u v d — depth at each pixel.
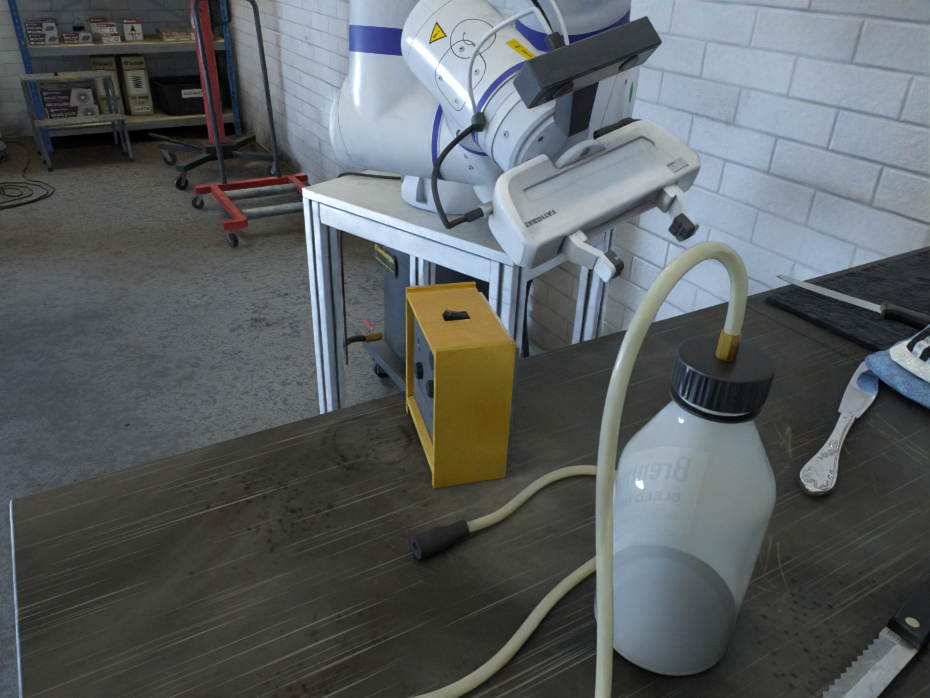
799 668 0.365
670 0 1.571
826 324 0.695
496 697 0.345
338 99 0.818
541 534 0.442
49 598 0.387
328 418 0.540
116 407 2.090
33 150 4.441
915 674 0.364
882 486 0.493
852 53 1.255
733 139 1.510
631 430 0.540
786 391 0.595
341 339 1.389
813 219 1.392
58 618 0.376
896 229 1.258
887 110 1.226
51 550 0.417
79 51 4.279
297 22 3.618
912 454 0.526
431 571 0.413
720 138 1.538
